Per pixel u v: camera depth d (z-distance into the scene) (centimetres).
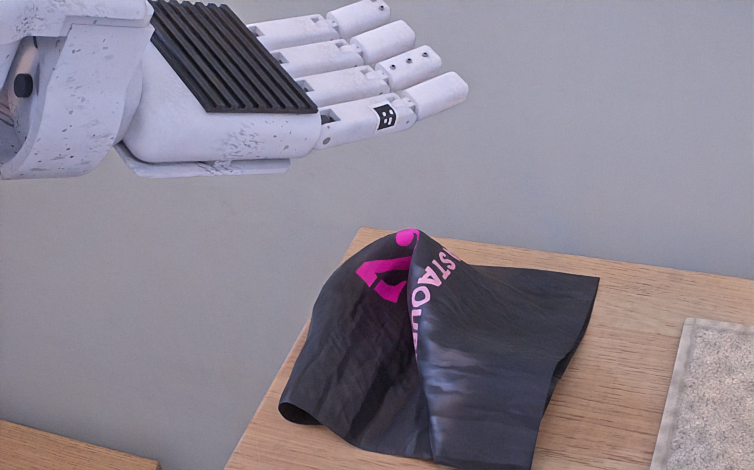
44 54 35.6
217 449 115.1
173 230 95.5
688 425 64.8
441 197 82.8
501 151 78.2
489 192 80.9
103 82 37.1
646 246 79.0
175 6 45.5
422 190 83.0
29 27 32.9
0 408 127.0
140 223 96.4
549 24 70.4
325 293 71.7
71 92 36.4
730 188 73.3
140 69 39.7
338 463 66.7
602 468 63.8
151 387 112.1
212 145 41.8
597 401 67.9
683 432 64.5
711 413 65.3
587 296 74.8
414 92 49.8
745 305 72.5
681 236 77.3
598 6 68.3
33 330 113.5
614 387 68.6
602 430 66.1
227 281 97.3
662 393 67.6
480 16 71.8
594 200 78.1
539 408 63.7
